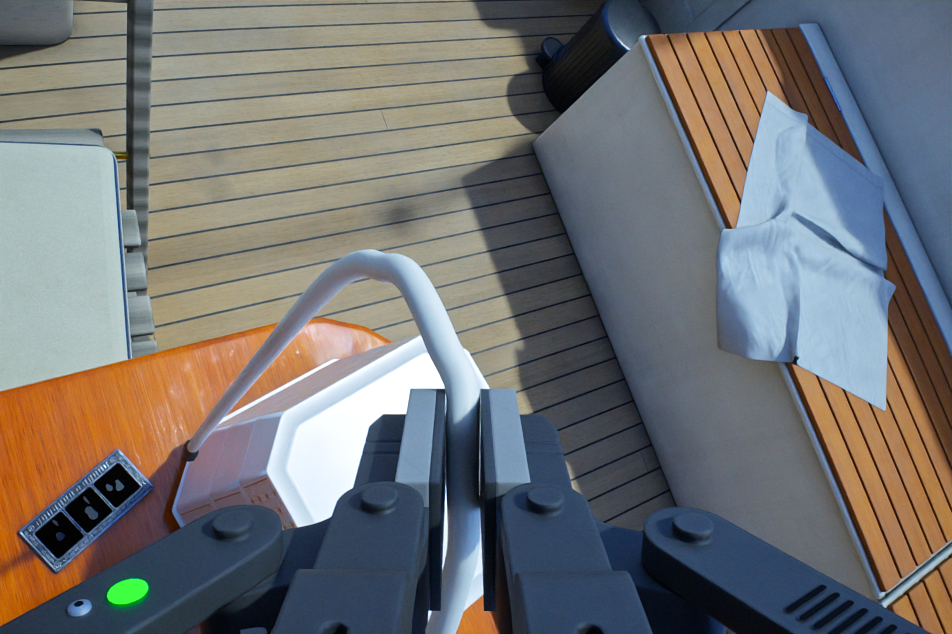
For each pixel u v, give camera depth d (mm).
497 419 130
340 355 657
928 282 1620
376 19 1734
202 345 609
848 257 1511
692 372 1560
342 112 1619
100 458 552
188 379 596
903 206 1665
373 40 1713
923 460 1433
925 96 1584
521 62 1896
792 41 1665
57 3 1286
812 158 1558
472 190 1710
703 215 1447
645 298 1622
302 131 1562
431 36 1792
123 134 1395
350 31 1692
